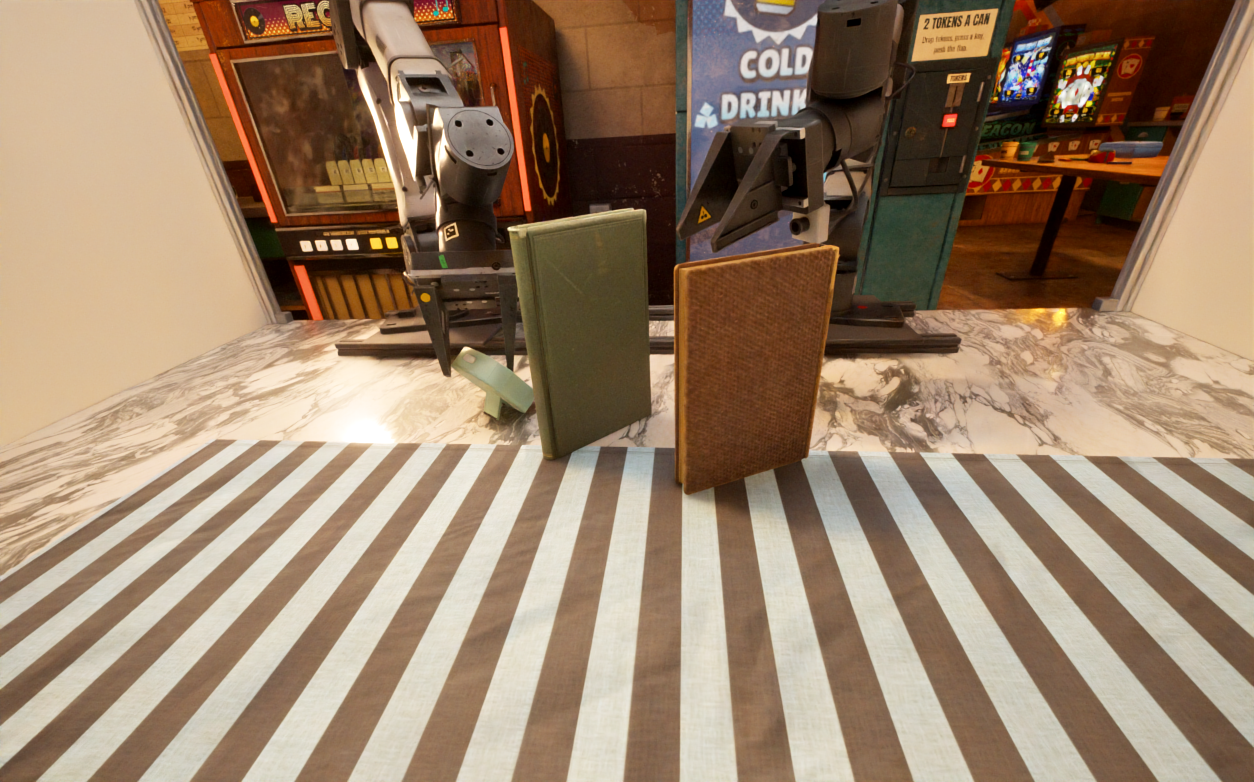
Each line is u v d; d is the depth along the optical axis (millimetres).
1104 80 4476
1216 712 243
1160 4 4752
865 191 607
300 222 1636
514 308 487
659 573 338
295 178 1716
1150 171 2358
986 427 475
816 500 395
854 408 520
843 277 643
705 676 273
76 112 612
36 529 418
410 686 277
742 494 406
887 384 562
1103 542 341
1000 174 4942
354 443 511
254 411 591
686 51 1234
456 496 425
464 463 468
